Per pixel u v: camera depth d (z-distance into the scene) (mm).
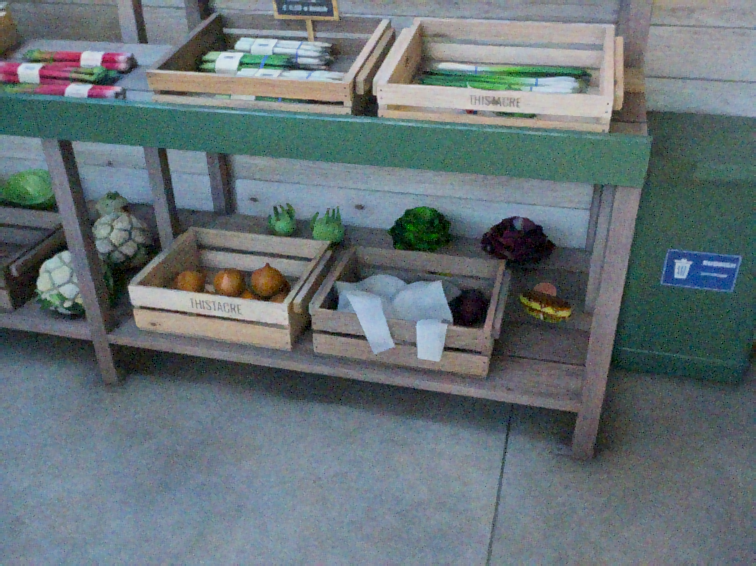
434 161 1226
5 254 1971
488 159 1199
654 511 1374
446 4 1783
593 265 1640
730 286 1574
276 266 1837
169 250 1741
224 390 1698
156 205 1853
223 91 1262
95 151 2252
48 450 1535
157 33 2007
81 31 2060
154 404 1658
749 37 1657
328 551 1306
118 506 1402
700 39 1684
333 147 1256
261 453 1520
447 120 1194
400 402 1653
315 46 1434
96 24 2038
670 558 1284
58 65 1527
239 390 1697
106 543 1327
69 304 1678
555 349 1582
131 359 1806
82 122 1354
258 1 1893
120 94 1374
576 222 1982
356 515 1375
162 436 1567
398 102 1195
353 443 1542
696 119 1633
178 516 1379
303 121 1238
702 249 1549
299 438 1557
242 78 1237
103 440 1559
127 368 1775
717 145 1494
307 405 1648
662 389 1681
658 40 1707
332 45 1474
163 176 1810
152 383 1724
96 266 1584
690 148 1490
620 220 1216
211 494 1425
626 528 1341
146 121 1318
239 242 1828
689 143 1506
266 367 1771
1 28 1574
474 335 1441
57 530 1354
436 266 1723
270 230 2093
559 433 1560
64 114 1353
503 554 1295
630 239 1228
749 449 1511
